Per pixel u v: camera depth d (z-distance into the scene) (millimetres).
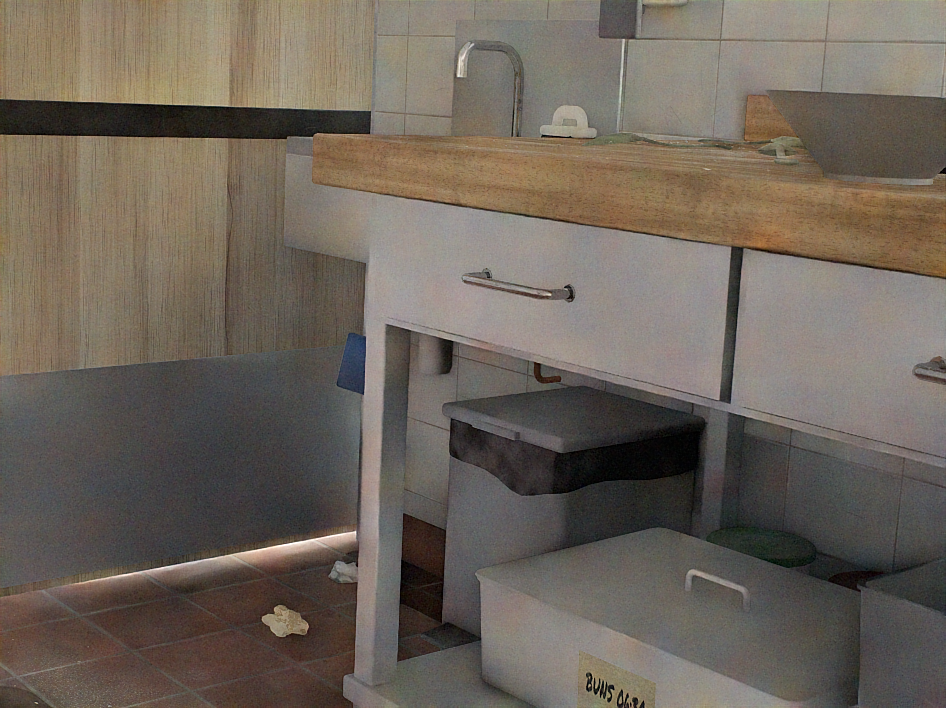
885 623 1454
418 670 1938
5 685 2368
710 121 2351
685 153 1724
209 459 2948
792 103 1294
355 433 3166
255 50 2861
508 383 2773
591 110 2534
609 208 1409
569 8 2573
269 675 2456
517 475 2215
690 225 1333
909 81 2071
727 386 1364
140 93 2726
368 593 1870
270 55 2884
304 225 2577
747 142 2065
